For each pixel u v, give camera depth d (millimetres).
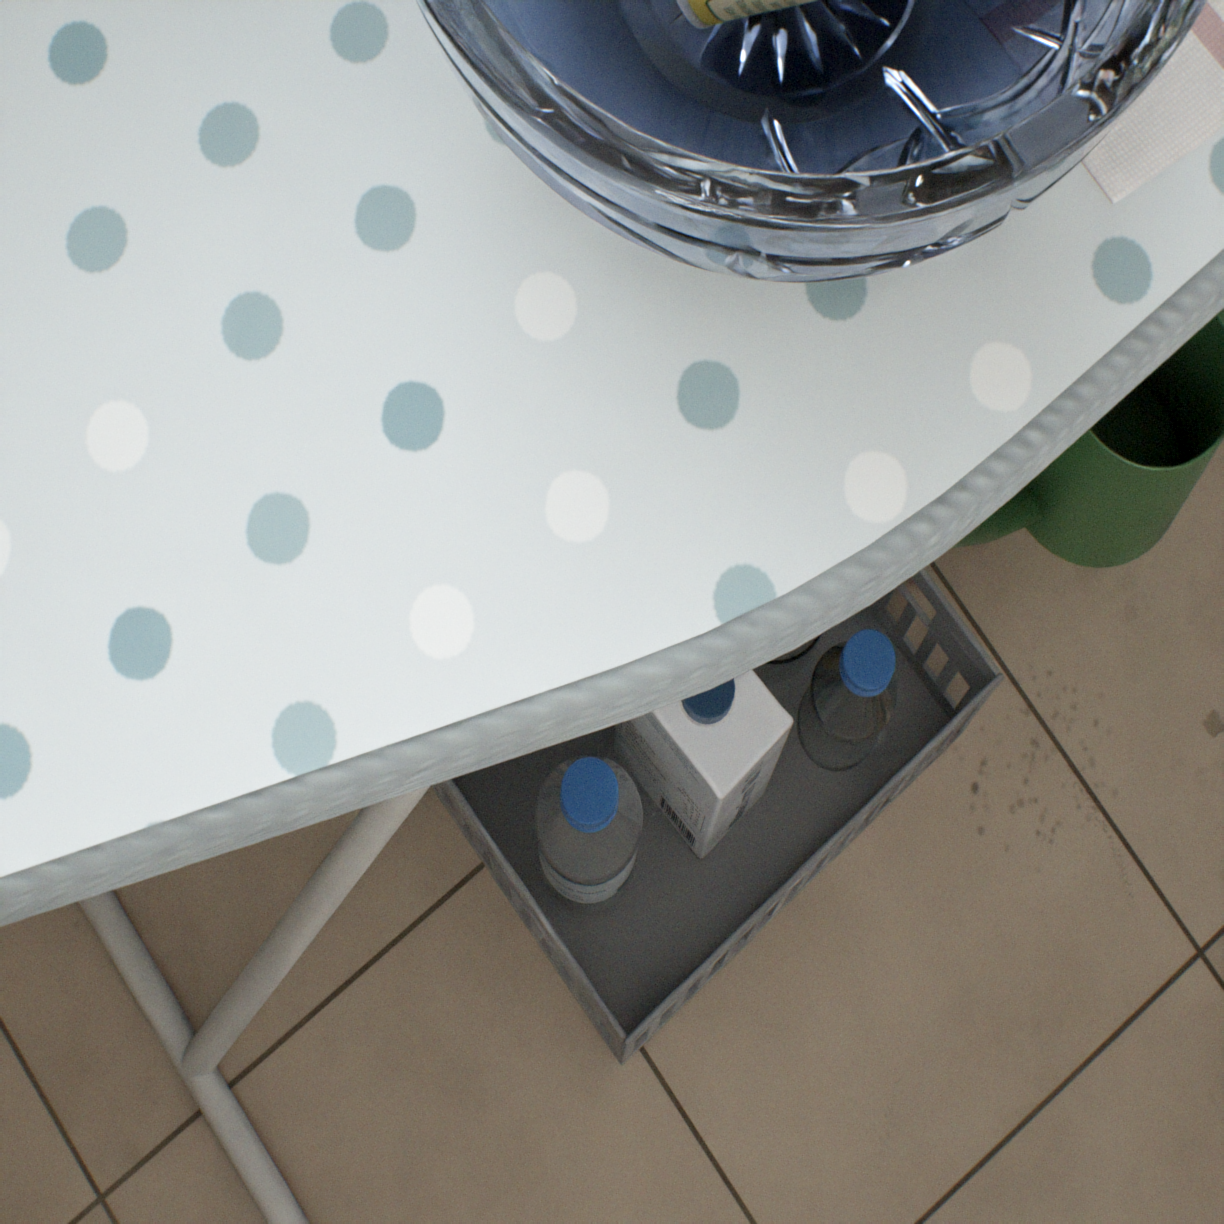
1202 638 1398
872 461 498
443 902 1354
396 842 1362
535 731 488
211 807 479
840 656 1233
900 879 1360
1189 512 1417
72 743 481
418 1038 1334
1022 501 1360
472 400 500
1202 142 517
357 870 1163
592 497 495
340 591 490
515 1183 1315
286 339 503
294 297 506
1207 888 1361
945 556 1408
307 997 1339
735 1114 1326
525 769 1369
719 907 1351
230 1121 1299
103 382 500
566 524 494
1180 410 1402
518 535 493
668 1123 1324
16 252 507
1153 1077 1334
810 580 492
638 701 491
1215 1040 1339
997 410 501
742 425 500
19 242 508
